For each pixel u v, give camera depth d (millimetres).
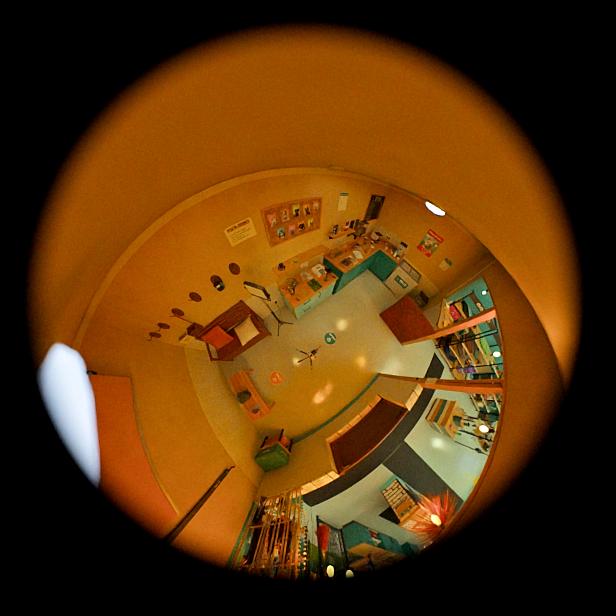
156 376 511
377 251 2406
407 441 786
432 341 1896
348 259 1941
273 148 97
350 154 125
